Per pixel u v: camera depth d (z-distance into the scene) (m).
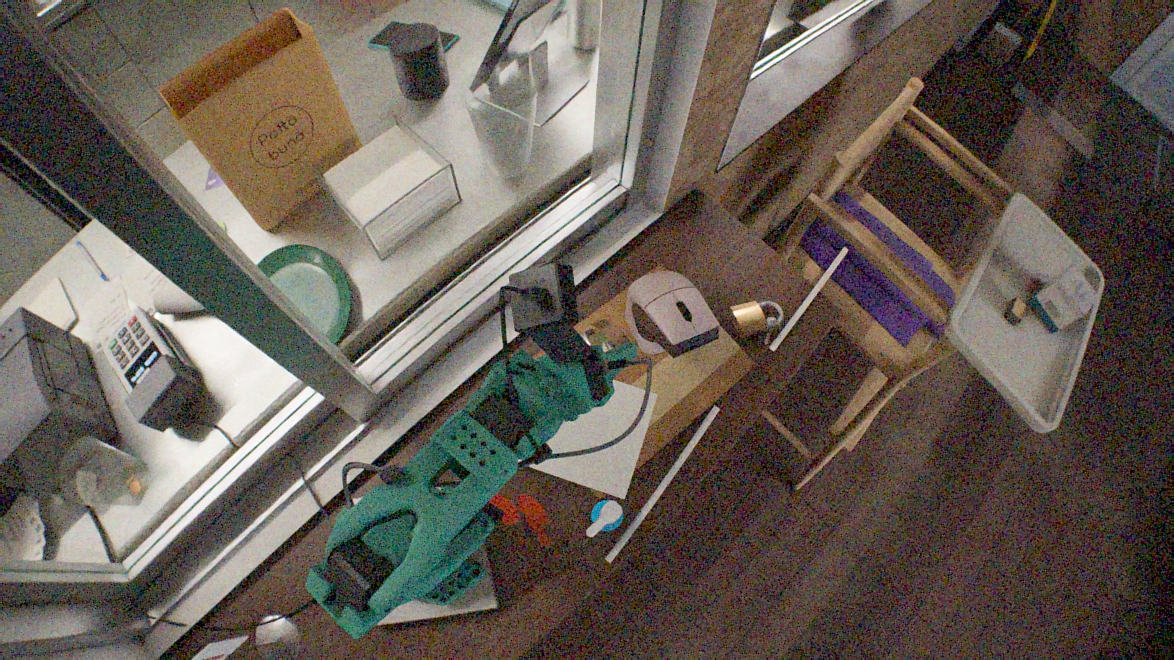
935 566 1.218
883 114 0.722
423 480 0.311
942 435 1.367
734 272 0.640
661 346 0.534
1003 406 1.404
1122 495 1.279
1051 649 1.101
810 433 1.367
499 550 0.511
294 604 0.476
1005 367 0.632
